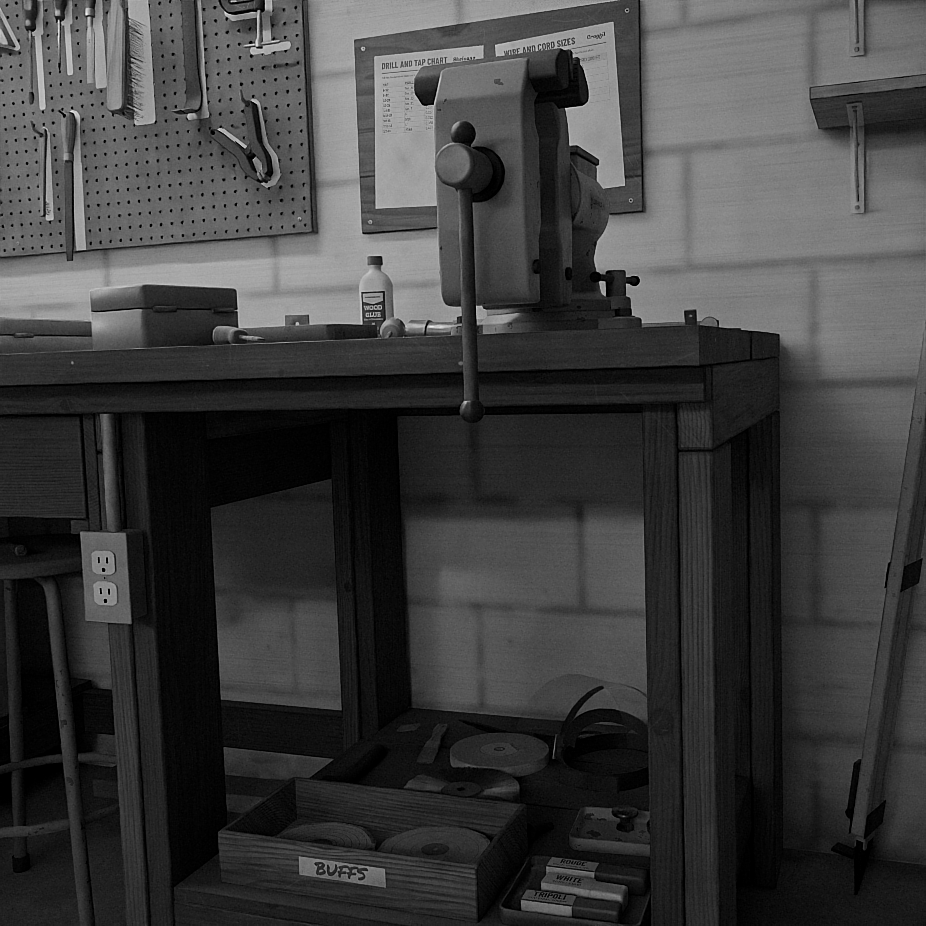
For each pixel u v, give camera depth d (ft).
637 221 6.378
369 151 6.883
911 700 6.096
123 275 7.661
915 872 6.069
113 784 7.486
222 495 5.558
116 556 4.498
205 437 4.978
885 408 6.002
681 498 3.808
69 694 5.475
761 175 6.114
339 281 7.083
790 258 6.102
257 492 5.868
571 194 3.944
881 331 5.972
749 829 5.838
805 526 6.208
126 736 4.746
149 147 7.394
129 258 7.630
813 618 6.240
